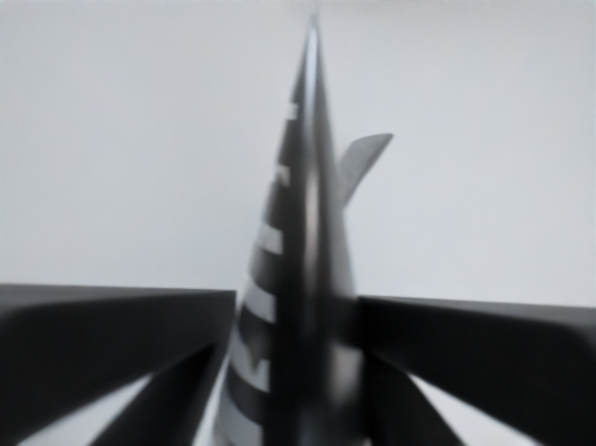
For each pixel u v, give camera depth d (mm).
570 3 347
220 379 311
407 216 326
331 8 342
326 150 71
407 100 335
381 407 71
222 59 335
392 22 342
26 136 326
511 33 343
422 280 321
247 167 327
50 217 320
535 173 332
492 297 321
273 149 329
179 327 61
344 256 73
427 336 53
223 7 340
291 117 71
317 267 70
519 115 336
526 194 330
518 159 332
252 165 327
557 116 337
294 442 68
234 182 326
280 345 69
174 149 327
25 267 316
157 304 53
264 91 333
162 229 321
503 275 323
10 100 328
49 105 328
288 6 341
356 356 74
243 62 335
